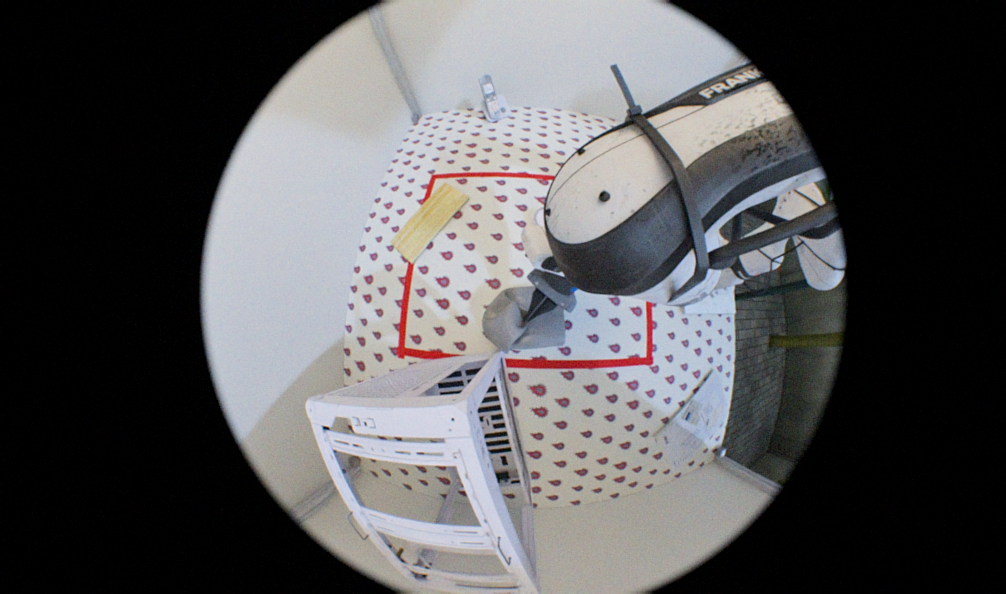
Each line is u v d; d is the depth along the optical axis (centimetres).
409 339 39.1
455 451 10.5
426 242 42.4
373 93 29.0
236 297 9.8
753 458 82.2
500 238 43.9
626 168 5.6
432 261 42.6
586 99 49.1
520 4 16.1
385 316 39.9
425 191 46.4
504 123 52.6
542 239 20.1
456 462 10.4
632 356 39.4
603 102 49.0
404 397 13.0
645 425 36.2
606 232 6.6
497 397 36.7
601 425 36.4
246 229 10.6
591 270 8.0
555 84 44.6
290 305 22.4
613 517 25.3
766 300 119.5
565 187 8.0
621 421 36.5
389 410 10.6
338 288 36.6
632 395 37.7
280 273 19.7
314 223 26.8
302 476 13.3
